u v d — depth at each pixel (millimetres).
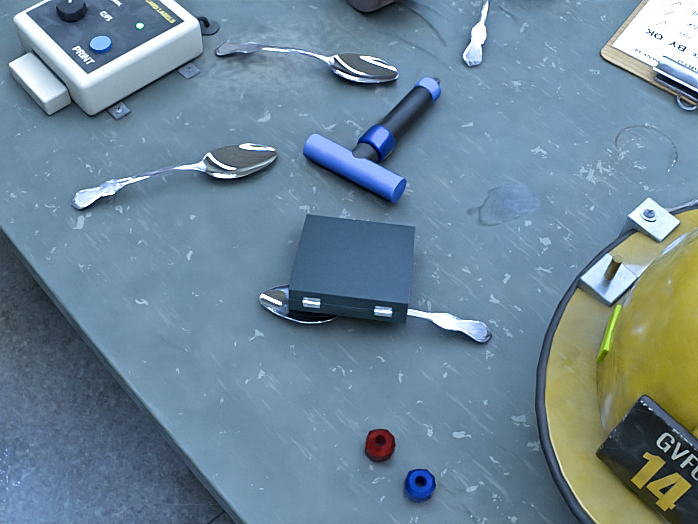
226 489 651
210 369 709
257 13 962
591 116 884
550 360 604
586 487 550
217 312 740
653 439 498
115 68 841
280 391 700
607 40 953
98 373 1634
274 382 704
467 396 701
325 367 713
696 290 501
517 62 927
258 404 693
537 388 594
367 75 905
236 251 777
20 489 1497
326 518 641
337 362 716
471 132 866
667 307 514
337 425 684
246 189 817
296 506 645
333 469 663
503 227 799
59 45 854
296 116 872
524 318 744
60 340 1672
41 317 1700
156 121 865
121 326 730
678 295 511
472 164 842
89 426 1572
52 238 780
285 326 734
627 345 539
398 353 722
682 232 666
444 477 661
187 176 825
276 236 787
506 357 722
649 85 914
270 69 910
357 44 936
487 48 938
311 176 828
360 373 711
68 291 748
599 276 632
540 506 649
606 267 637
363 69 909
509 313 747
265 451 670
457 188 824
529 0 988
